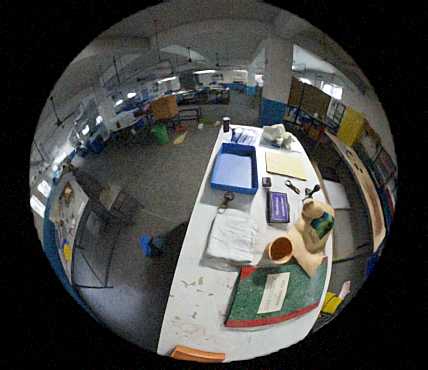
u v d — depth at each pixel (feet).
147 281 2.245
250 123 8.983
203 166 5.689
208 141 7.188
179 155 6.448
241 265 0.686
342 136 4.728
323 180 3.649
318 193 1.036
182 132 8.460
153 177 5.461
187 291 0.563
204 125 8.988
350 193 3.370
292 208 0.984
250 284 0.543
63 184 1.816
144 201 4.529
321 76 4.512
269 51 2.651
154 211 4.201
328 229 0.609
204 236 0.909
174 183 5.107
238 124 8.825
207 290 0.575
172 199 4.555
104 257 2.401
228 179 1.286
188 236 0.912
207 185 1.267
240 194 1.163
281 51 2.269
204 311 0.417
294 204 1.009
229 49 7.559
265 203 1.067
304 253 0.591
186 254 0.801
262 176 1.296
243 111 11.483
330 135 2.808
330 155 6.022
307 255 0.573
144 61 6.295
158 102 6.779
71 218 1.225
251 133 1.887
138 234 3.498
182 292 0.552
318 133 5.921
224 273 0.678
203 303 0.481
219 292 0.558
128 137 9.991
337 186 3.259
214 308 0.441
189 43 4.918
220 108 12.508
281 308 0.286
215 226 0.911
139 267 2.580
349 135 3.643
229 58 12.890
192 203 4.395
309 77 7.340
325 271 0.362
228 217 0.976
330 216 0.606
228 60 13.837
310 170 1.303
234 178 1.289
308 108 5.903
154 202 4.485
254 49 6.259
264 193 1.144
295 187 1.125
